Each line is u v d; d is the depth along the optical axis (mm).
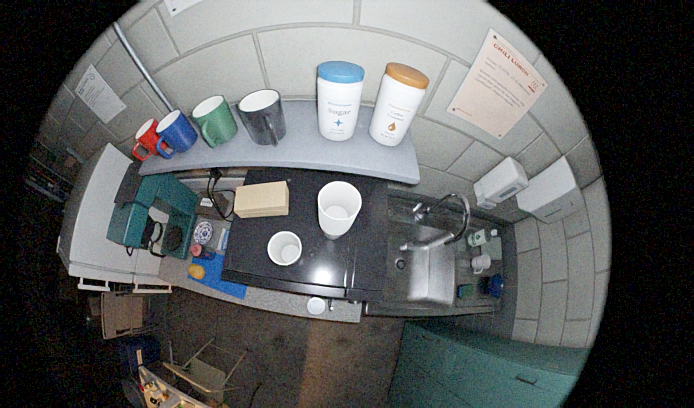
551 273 327
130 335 1531
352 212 370
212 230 812
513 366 275
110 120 270
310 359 1493
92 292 1685
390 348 1479
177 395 762
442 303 790
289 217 531
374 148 324
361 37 178
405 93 191
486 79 141
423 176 591
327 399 1378
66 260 233
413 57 189
